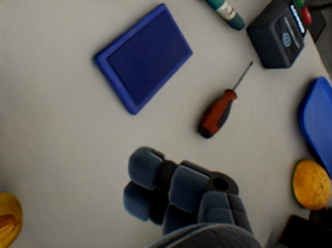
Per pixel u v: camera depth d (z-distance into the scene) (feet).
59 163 0.892
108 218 0.953
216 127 1.191
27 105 0.867
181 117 1.201
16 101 0.851
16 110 0.848
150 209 0.480
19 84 0.864
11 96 0.846
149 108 1.117
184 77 1.248
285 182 1.538
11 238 0.696
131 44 1.064
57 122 0.909
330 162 1.818
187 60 1.274
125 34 1.068
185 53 1.213
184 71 1.253
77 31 0.998
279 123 1.595
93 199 0.934
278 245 1.396
